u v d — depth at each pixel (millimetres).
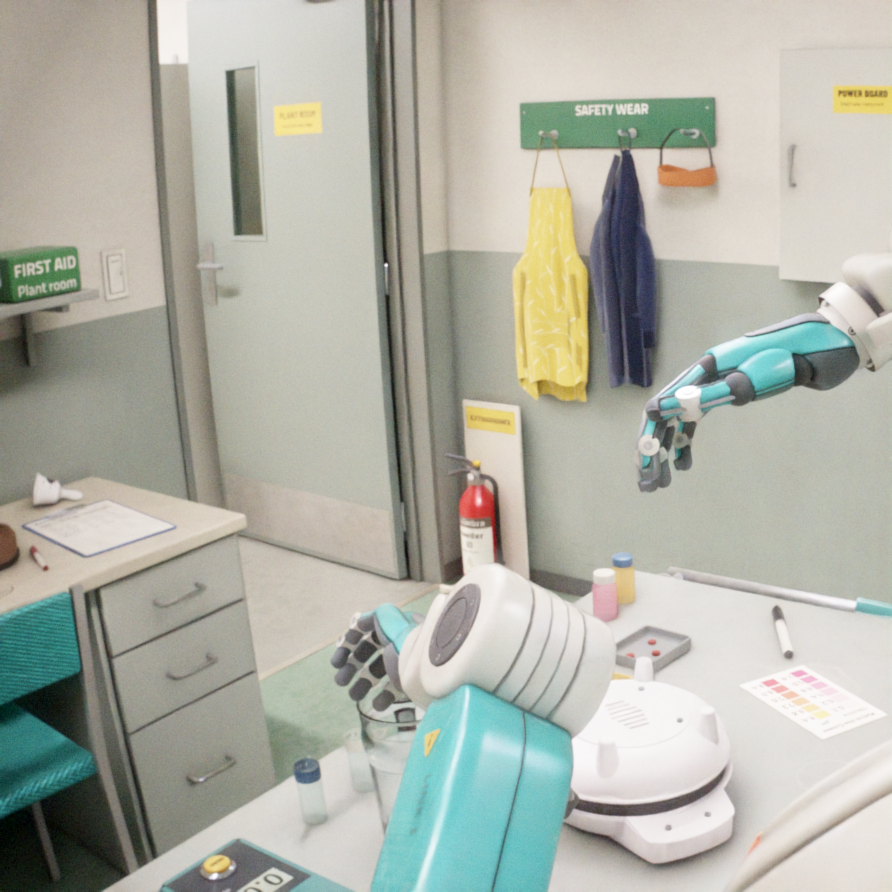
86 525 2287
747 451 3397
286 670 3283
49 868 2231
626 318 3344
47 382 2507
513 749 414
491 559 3767
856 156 2873
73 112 2454
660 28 3183
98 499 2468
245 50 3731
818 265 2999
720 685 1329
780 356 525
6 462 2432
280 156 3755
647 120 3263
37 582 1992
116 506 2408
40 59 2348
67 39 2400
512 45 3428
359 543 4002
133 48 2567
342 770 1141
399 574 3942
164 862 971
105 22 2482
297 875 880
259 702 2469
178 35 4133
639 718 1069
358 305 3723
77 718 2218
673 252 3348
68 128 2450
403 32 3421
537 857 401
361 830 1039
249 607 3717
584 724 448
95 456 2656
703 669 1368
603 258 3311
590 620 463
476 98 3539
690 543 3572
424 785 406
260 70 3714
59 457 2562
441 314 3754
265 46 3676
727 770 1077
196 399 4300
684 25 3147
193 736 2306
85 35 2441
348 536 4024
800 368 528
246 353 4084
